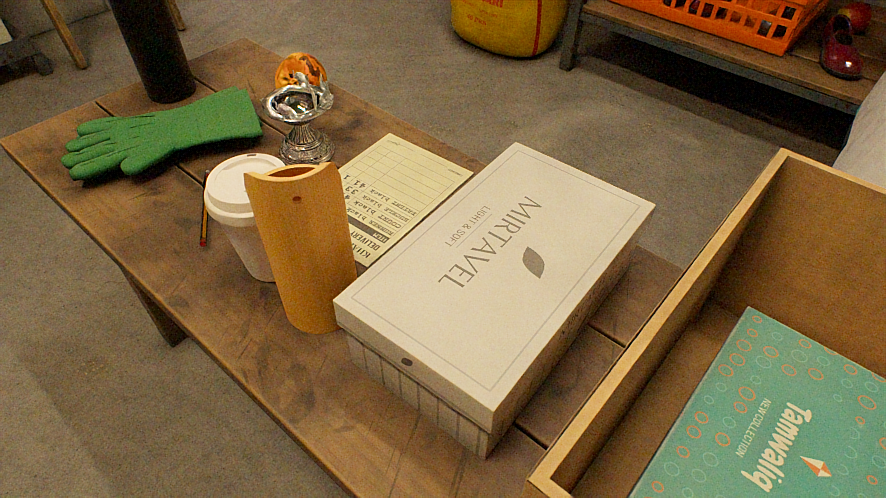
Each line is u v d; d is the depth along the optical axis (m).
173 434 0.945
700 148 1.491
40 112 1.590
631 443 0.494
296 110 0.759
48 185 0.738
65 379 1.015
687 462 0.397
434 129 1.544
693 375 0.541
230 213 0.535
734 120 1.580
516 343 0.456
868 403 0.429
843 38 1.432
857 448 0.404
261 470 0.905
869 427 0.415
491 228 0.545
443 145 0.800
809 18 1.447
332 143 0.796
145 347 1.062
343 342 0.574
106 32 1.918
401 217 0.695
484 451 0.478
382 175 0.750
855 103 1.293
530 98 1.651
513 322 0.470
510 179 0.596
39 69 1.704
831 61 1.351
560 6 1.717
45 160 0.773
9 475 0.898
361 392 0.536
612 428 0.464
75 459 0.916
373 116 0.849
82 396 0.992
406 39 1.895
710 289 0.565
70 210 0.706
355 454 0.495
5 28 1.610
